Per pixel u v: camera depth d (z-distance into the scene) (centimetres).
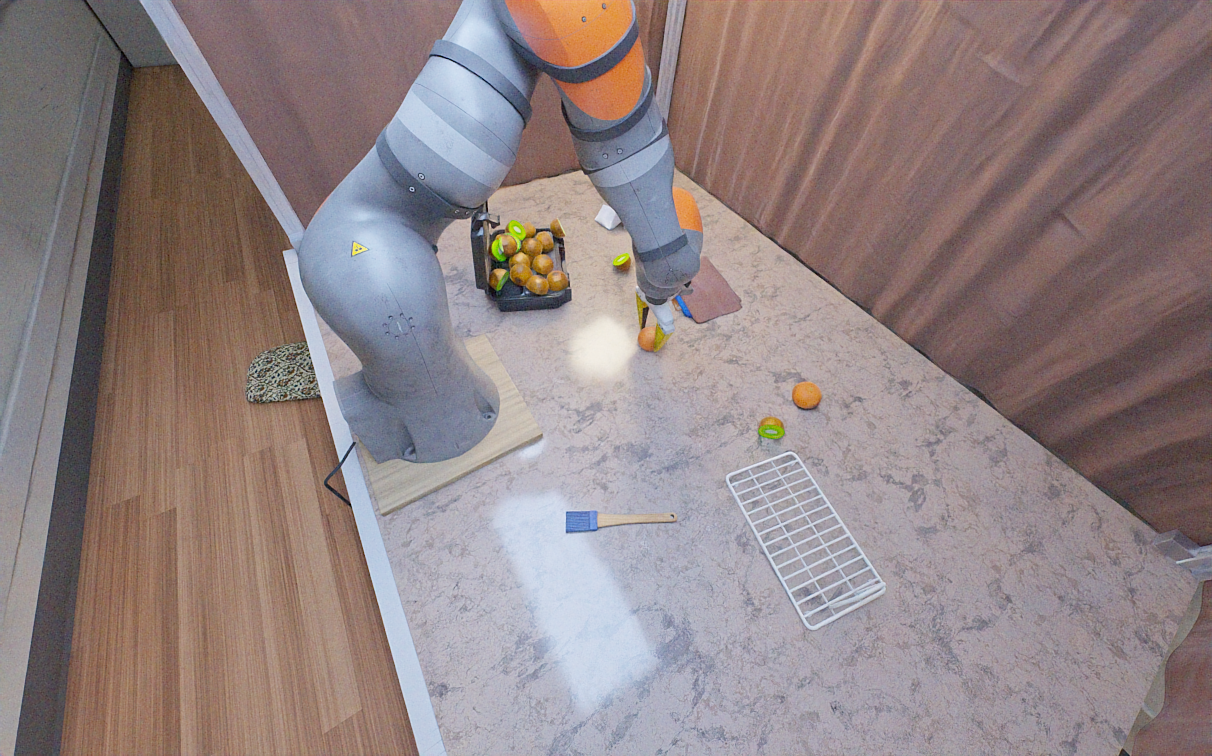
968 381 106.0
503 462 82.9
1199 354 72.8
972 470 91.1
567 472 82.8
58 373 158.2
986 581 76.8
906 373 107.3
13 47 216.8
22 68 216.5
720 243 135.7
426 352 59.8
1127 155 71.2
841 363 107.4
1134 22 65.0
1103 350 82.2
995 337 96.8
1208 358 71.9
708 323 112.3
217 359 185.7
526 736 58.3
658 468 85.0
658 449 87.7
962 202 92.5
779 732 61.0
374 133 113.2
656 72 147.4
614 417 91.6
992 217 89.4
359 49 100.2
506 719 59.2
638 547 75.2
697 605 70.3
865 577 75.4
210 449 160.4
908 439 94.7
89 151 238.4
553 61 45.0
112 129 279.9
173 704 115.6
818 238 125.3
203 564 136.8
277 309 206.5
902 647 69.0
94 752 108.7
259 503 149.9
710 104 138.8
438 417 74.0
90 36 309.6
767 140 126.8
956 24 82.2
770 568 74.9
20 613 113.9
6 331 145.3
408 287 52.8
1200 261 68.8
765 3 111.2
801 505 82.8
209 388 176.5
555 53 43.8
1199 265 69.0
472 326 104.3
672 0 130.7
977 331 99.3
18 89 206.4
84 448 154.5
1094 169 74.6
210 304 204.8
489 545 73.2
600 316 110.4
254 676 120.7
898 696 64.9
